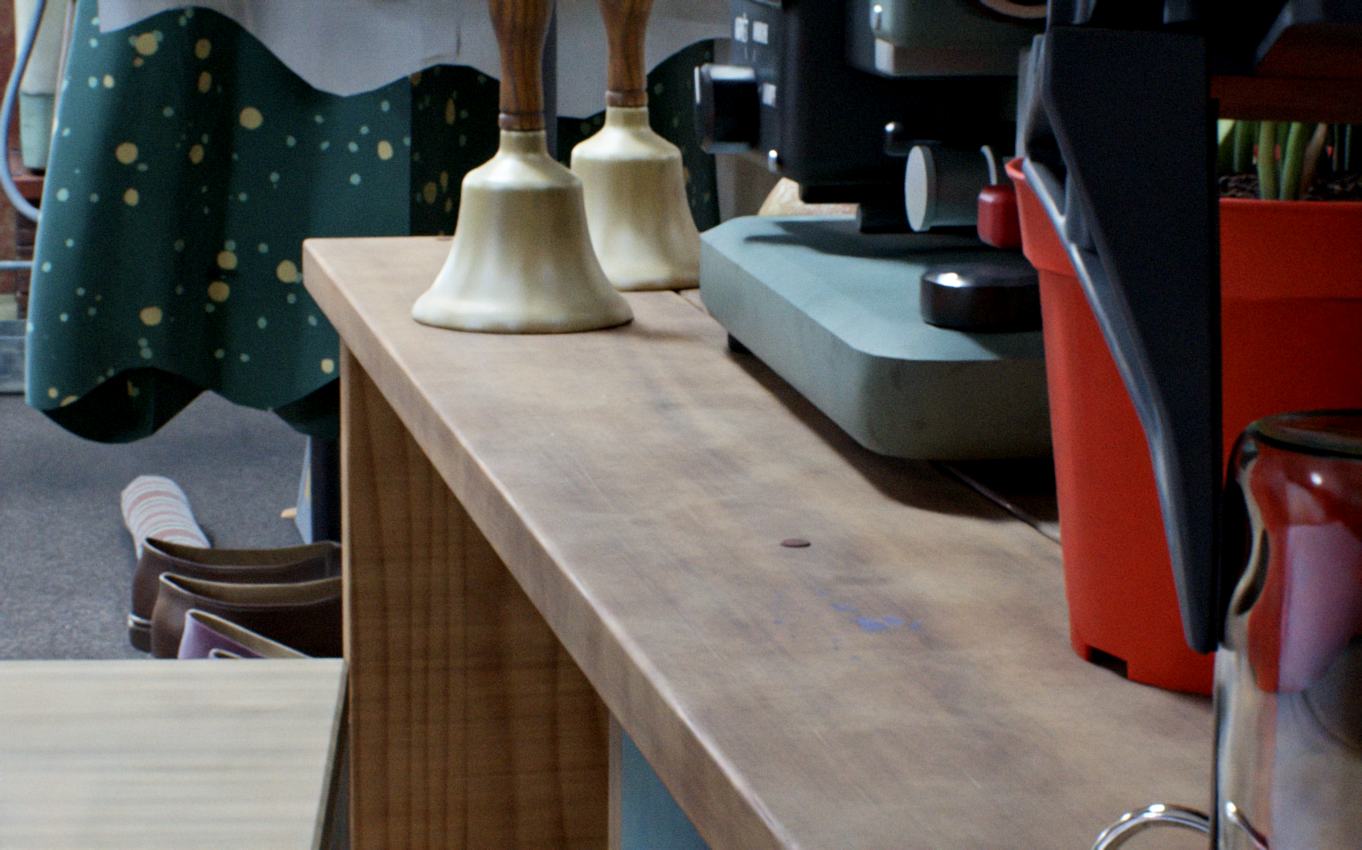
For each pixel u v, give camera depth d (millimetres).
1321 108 461
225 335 1832
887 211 963
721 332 1104
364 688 1377
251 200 1814
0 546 3917
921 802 560
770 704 624
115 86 1759
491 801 1400
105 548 3912
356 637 1371
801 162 971
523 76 1109
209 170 1804
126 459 4480
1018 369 810
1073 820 551
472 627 1382
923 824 548
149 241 1785
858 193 1052
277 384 1831
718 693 631
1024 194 640
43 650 3414
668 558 751
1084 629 656
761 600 710
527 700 1395
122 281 1788
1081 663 658
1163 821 454
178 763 716
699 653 663
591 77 1733
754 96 999
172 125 1773
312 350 1818
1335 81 431
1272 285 600
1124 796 565
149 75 1764
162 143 1773
